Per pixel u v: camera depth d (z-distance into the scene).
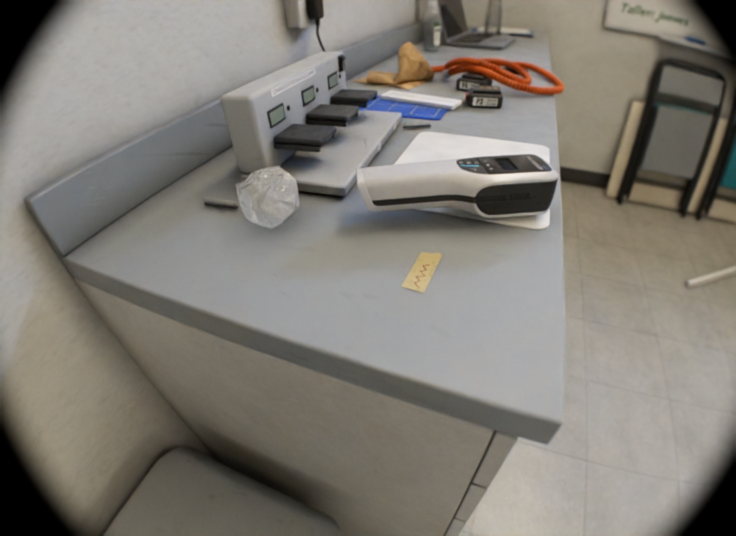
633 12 1.651
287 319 0.303
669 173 1.916
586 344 1.352
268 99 0.437
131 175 0.447
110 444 0.503
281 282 0.339
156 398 0.584
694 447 0.996
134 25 0.412
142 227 0.425
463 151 0.555
